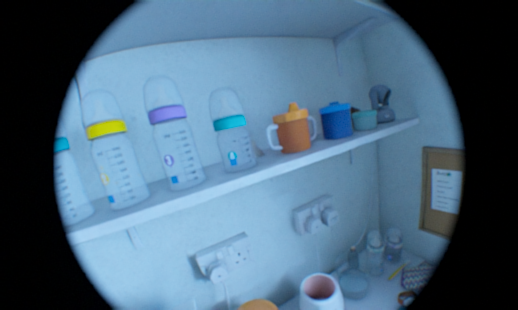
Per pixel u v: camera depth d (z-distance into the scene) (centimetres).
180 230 43.9
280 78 49.7
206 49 40.9
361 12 38.4
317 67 54.3
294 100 52.4
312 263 64.4
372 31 56.4
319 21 41.9
